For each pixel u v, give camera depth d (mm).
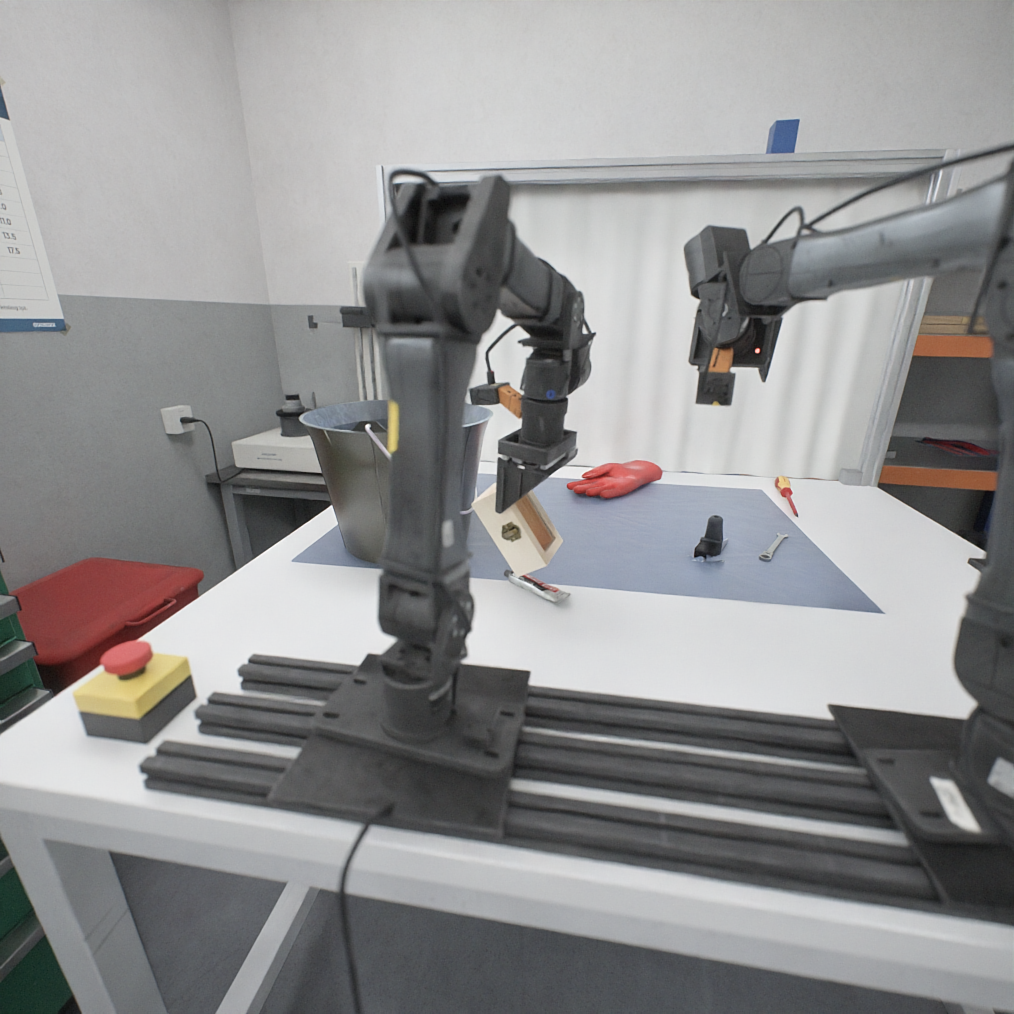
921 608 747
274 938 930
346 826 415
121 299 1586
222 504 2072
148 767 431
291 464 1979
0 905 829
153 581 1351
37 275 1352
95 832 470
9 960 816
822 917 357
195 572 1416
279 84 1966
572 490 1240
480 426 824
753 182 1165
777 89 1691
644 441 1400
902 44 1598
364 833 359
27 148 1309
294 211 2112
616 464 1305
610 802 439
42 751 481
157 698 498
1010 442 357
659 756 449
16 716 799
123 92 1543
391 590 430
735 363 679
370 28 1849
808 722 489
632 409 1387
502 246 391
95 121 1469
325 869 438
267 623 687
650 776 434
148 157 1639
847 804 413
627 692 569
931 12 1562
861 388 1282
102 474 1569
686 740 493
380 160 1987
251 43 1937
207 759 443
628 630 683
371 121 1948
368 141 1973
